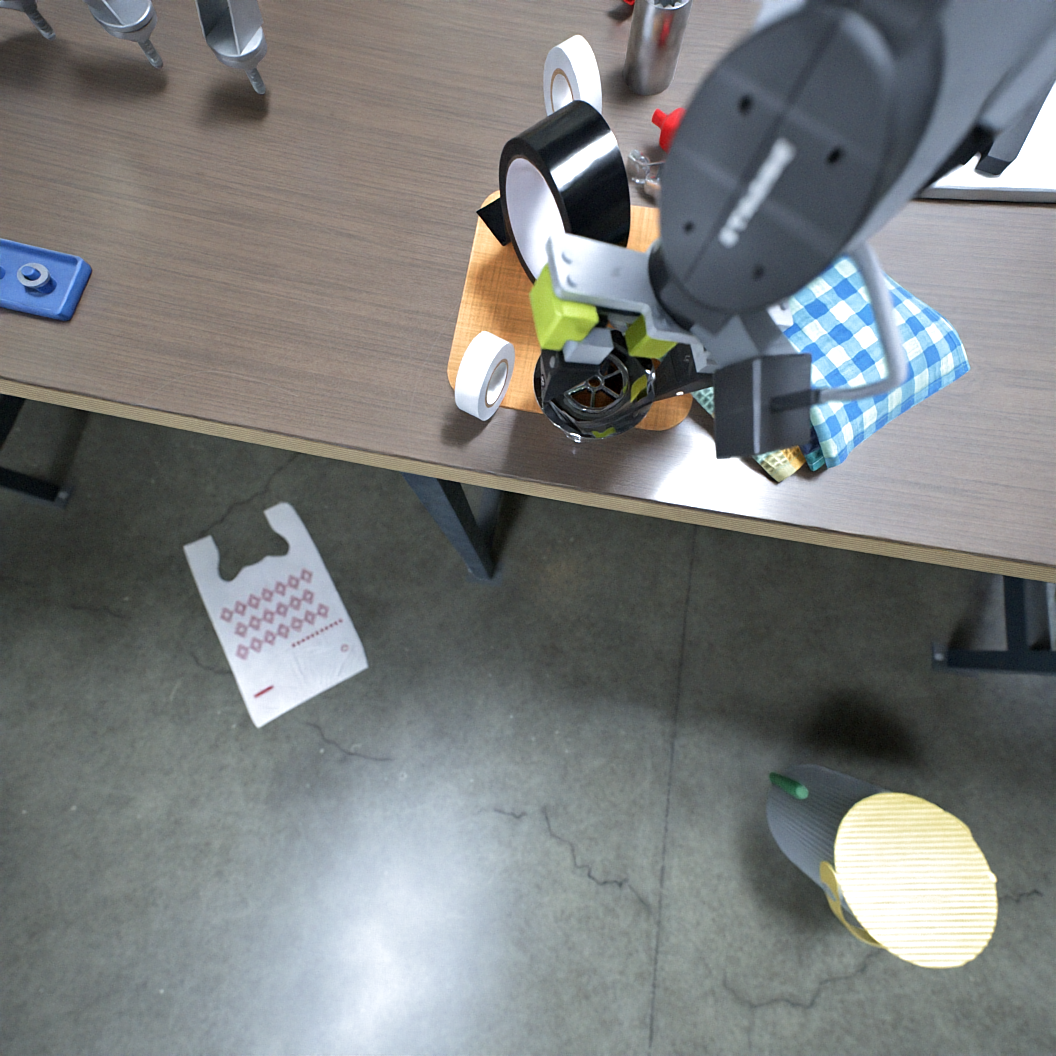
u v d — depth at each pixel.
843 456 0.324
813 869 0.924
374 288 0.373
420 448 0.344
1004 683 1.152
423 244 0.382
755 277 0.134
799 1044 0.994
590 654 1.153
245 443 1.268
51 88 0.405
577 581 1.194
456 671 1.140
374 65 0.418
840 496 0.338
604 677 1.141
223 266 0.374
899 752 1.114
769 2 0.132
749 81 0.111
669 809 1.079
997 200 0.391
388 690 1.129
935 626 1.179
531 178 0.335
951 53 0.120
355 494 1.240
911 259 0.382
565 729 1.113
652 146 0.405
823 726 1.124
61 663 1.139
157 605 1.170
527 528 1.224
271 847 1.056
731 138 0.118
